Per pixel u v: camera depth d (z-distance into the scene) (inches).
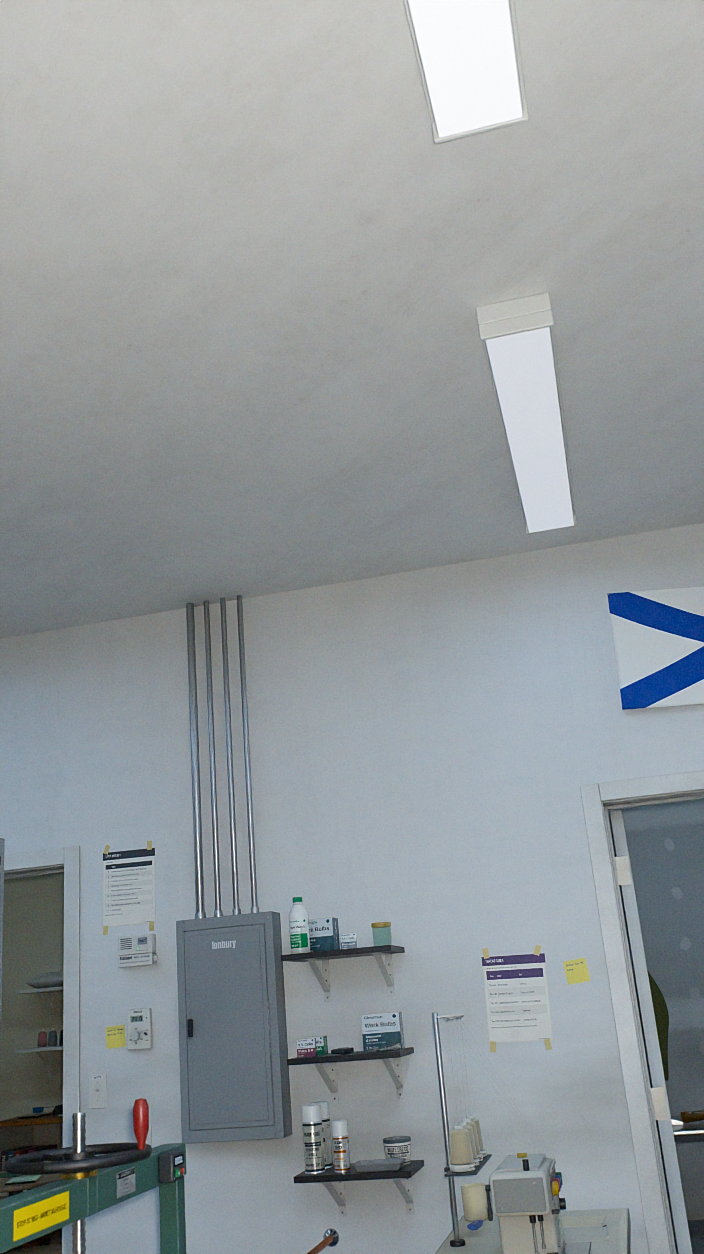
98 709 173.36
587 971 144.39
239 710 167.46
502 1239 111.26
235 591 169.81
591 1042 141.76
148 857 163.94
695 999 262.05
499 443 130.96
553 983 145.00
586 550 161.63
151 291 98.62
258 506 142.05
